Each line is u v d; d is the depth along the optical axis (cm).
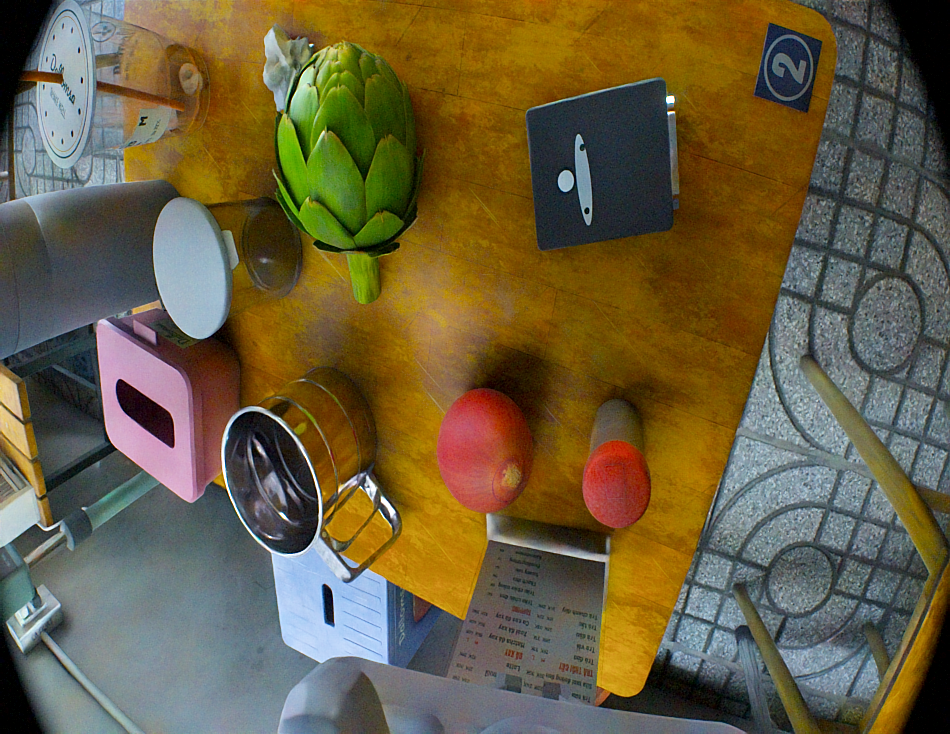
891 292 63.5
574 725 17.8
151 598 94.1
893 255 62.2
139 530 109.2
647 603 35.8
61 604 86.4
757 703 71.5
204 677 82.7
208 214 29.5
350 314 38.3
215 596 98.4
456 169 32.3
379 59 26.1
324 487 33.5
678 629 90.6
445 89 31.1
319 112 24.3
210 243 29.6
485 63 29.8
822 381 64.1
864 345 66.8
